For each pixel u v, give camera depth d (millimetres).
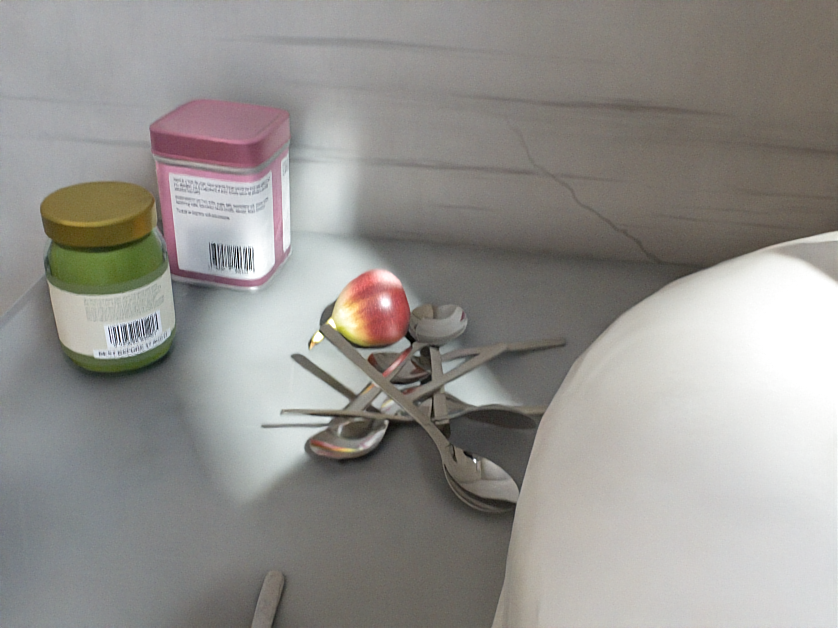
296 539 377
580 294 601
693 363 125
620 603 95
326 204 652
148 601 342
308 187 645
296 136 622
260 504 394
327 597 350
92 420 440
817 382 113
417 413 421
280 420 451
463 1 562
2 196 667
